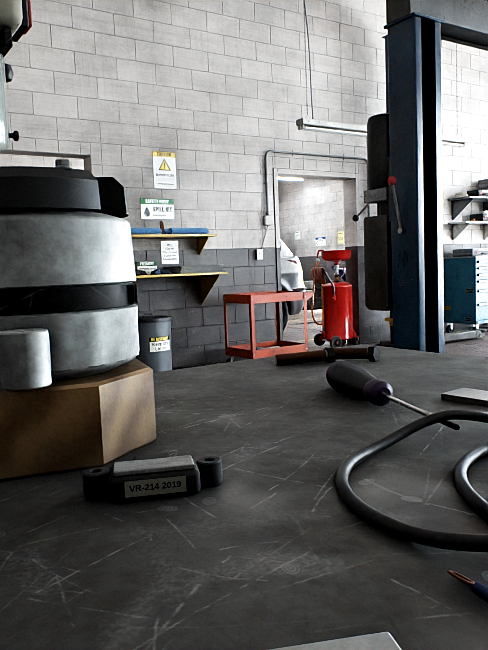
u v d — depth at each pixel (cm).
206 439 41.7
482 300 814.5
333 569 23.2
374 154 295.5
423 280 281.3
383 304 298.5
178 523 28.0
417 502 29.4
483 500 27.6
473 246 889.2
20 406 34.7
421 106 274.3
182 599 21.6
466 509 28.3
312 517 28.1
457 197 851.5
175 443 41.0
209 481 32.4
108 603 21.5
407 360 71.4
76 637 19.6
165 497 31.3
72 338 36.0
